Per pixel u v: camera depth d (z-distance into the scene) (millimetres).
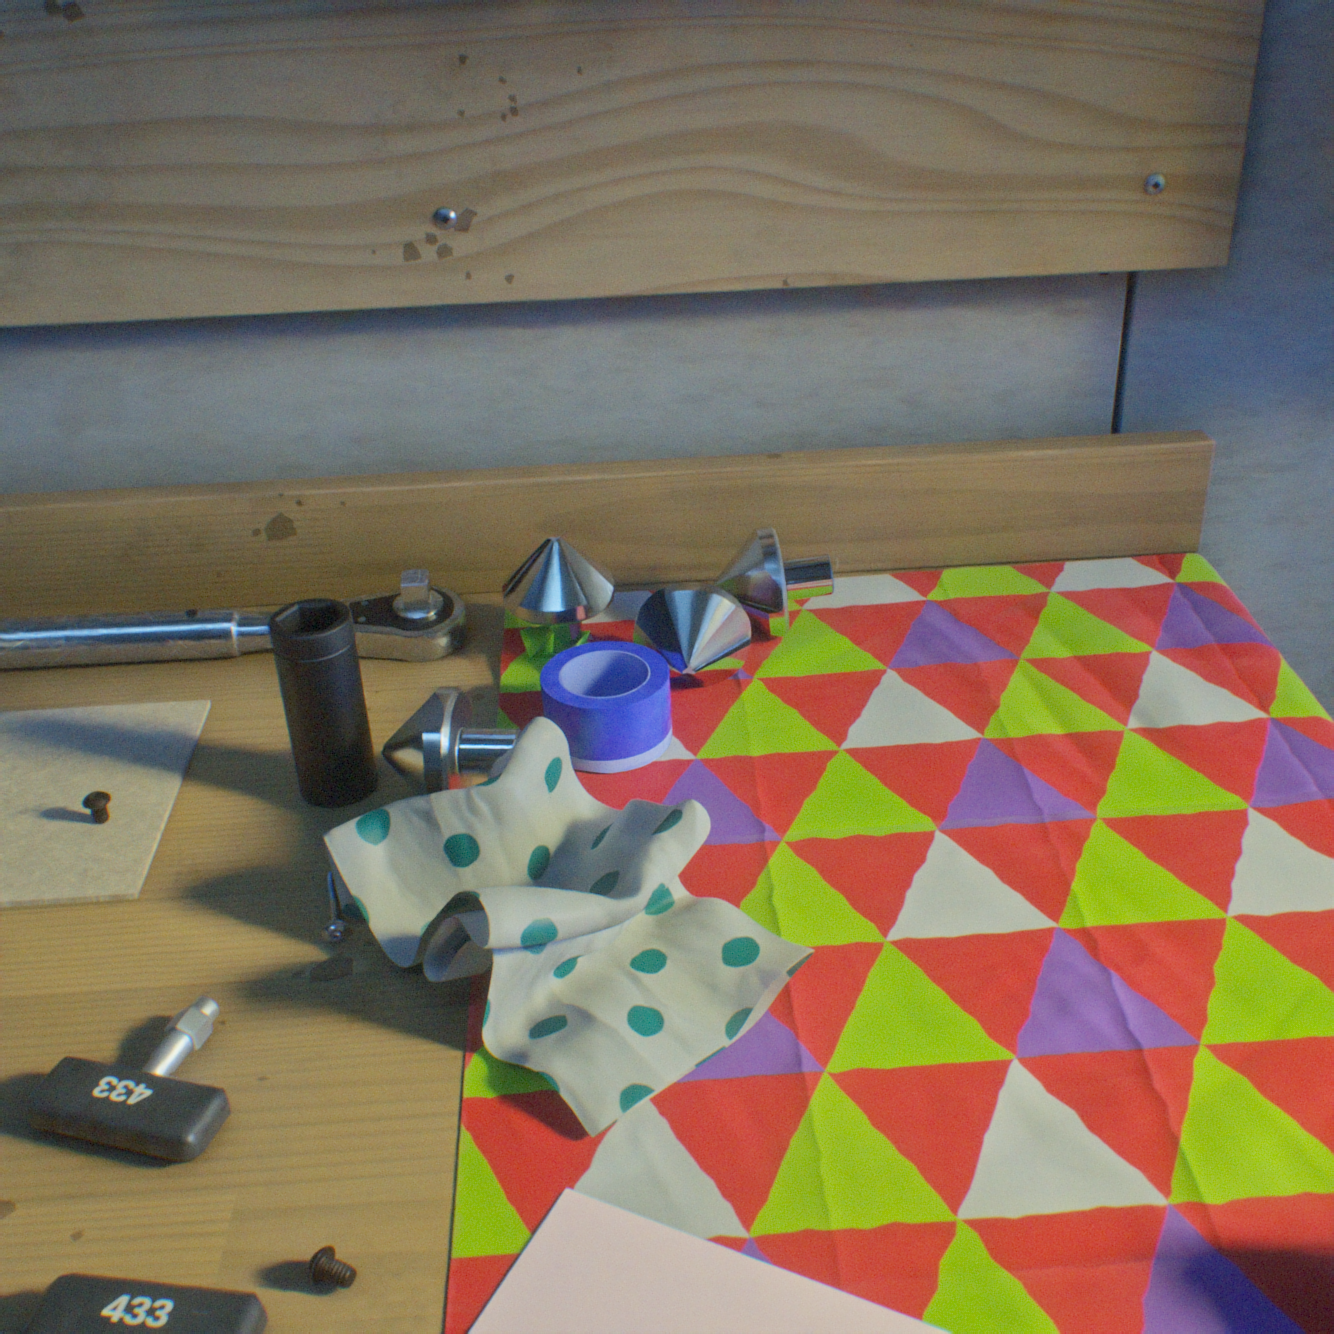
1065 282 749
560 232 701
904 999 516
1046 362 769
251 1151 470
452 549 758
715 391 766
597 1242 435
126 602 762
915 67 674
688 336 751
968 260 719
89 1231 447
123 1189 459
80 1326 404
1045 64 677
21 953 551
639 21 658
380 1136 474
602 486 747
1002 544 776
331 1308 422
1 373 739
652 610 668
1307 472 808
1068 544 778
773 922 552
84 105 661
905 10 662
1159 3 667
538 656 709
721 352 756
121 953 550
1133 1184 447
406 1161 465
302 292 707
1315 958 527
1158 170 703
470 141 678
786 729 658
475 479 744
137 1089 474
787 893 565
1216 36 676
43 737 667
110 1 642
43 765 648
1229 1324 408
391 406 759
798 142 687
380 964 540
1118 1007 510
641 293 717
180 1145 460
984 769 627
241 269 700
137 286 701
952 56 673
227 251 696
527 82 668
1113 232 716
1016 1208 442
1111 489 764
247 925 561
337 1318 420
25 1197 458
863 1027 506
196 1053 506
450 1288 426
